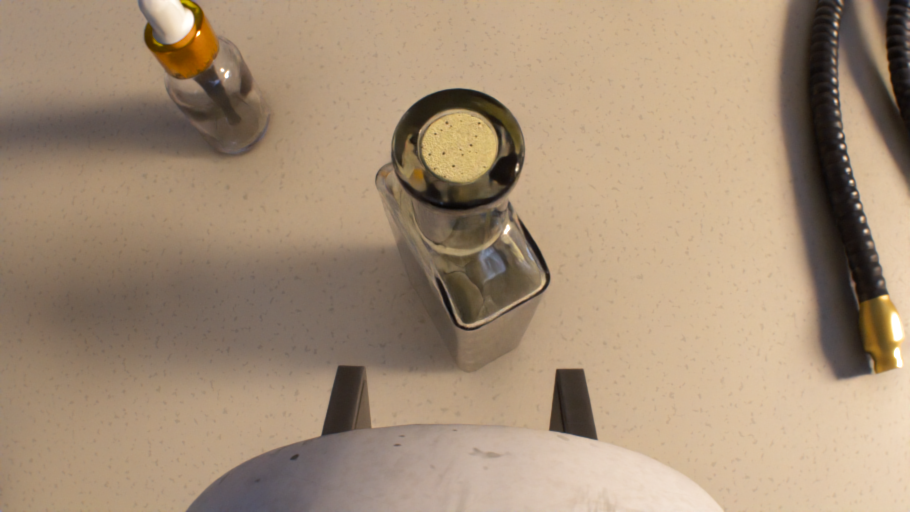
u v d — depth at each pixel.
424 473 0.065
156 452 0.225
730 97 0.260
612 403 0.228
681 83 0.262
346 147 0.256
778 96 0.260
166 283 0.242
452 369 0.232
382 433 0.072
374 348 0.235
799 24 0.271
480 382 0.231
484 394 0.230
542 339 0.235
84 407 0.229
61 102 0.266
